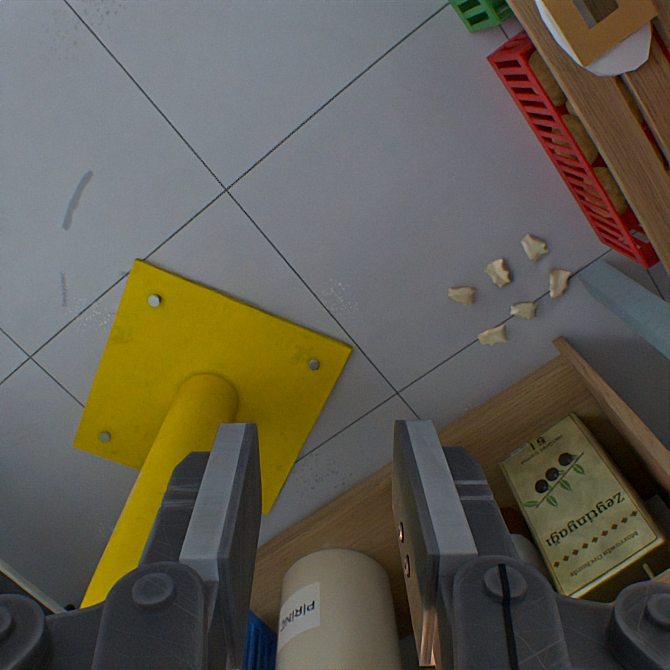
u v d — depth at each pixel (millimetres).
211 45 817
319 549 1075
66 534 1160
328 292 962
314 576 1022
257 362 999
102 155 875
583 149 829
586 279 924
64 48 814
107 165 881
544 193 901
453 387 1034
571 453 891
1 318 977
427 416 1058
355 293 963
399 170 886
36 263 940
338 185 894
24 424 1059
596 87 610
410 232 924
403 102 848
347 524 1053
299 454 1088
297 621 955
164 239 926
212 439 850
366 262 942
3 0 784
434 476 94
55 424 1059
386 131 864
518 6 579
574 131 818
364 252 936
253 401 1029
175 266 943
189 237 925
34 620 68
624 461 1003
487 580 71
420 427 107
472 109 853
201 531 83
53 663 68
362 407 1049
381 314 978
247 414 1039
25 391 1032
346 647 883
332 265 944
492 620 67
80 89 837
